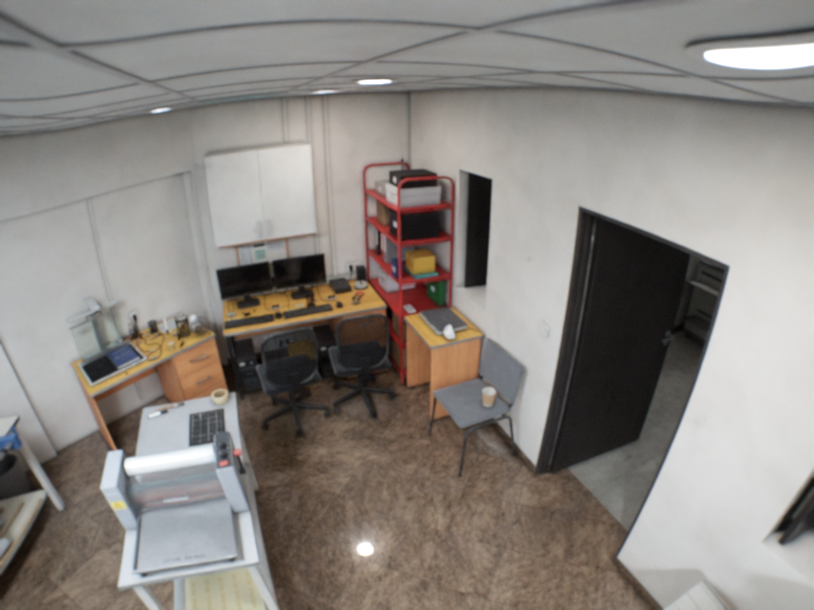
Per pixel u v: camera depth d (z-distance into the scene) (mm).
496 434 3518
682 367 4260
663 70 823
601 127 1998
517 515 2749
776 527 1419
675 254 2597
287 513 2764
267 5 395
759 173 1273
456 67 1319
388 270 4018
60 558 2178
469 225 3637
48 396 2903
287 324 3745
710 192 1501
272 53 792
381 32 639
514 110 2636
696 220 1597
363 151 4156
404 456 3309
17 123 1452
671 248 2562
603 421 3030
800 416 1237
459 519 2744
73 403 3107
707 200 1523
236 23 462
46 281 2750
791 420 1269
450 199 3699
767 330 1343
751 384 1428
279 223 3765
